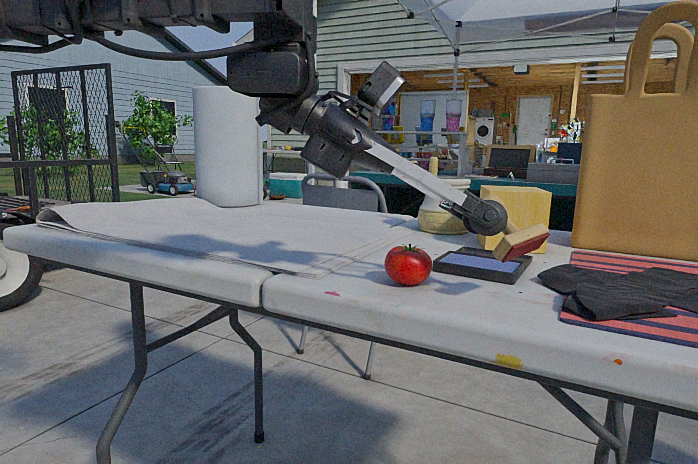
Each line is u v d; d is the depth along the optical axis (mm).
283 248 702
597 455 932
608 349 401
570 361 414
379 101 482
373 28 7365
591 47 6004
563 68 10852
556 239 859
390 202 3154
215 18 412
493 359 448
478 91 14341
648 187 724
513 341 435
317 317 538
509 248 461
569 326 443
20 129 3489
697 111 682
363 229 869
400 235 845
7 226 2310
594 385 409
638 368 389
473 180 2296
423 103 2505
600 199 759
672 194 712
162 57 407
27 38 468
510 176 2456
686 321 456
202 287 620
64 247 757
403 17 7102
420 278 539
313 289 541
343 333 575
